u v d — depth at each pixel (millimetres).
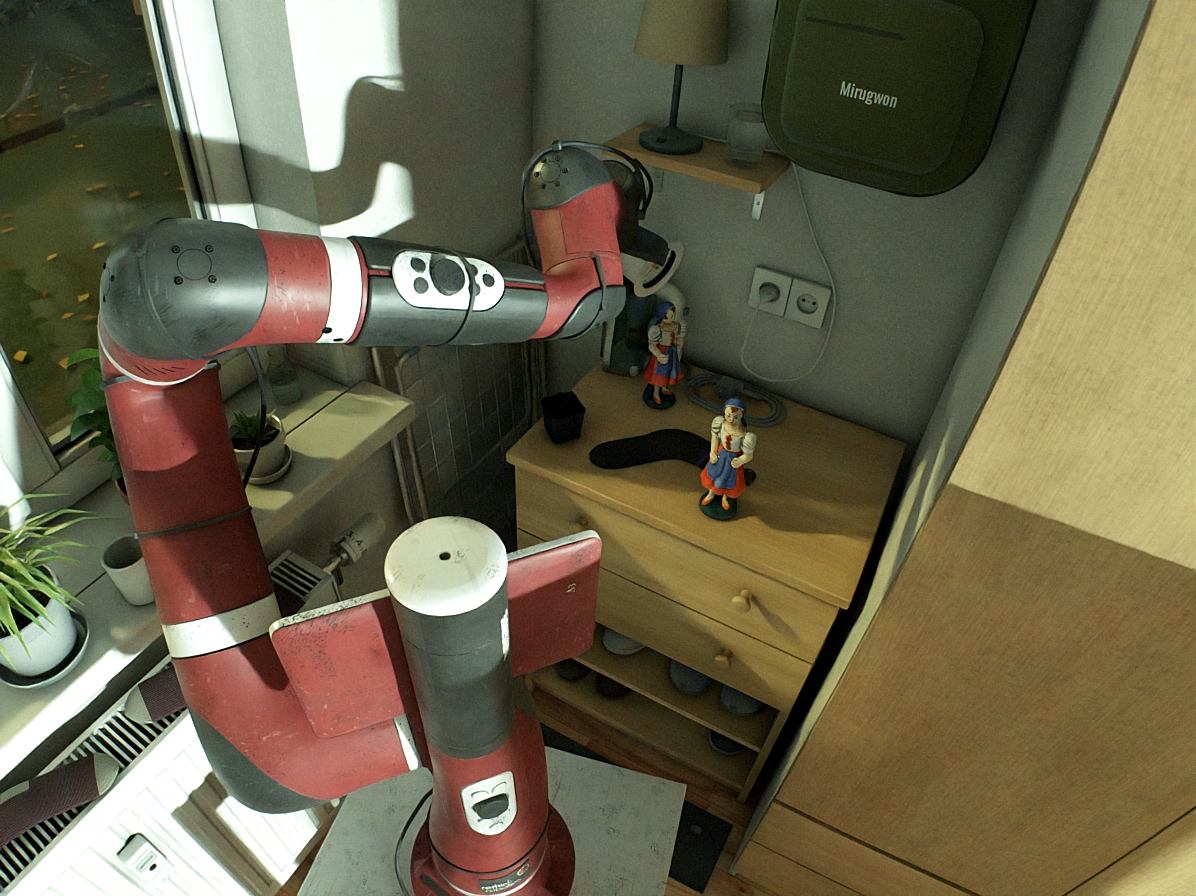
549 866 866
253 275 505
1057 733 779
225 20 841
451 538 490
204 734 610
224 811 1027
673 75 1154
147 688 899
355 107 947
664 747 1614
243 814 1081
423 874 817
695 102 1164
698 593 1207
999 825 924
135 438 604
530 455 1223
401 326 601
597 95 1239
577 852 902
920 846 1042
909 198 1086
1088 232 492
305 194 955
